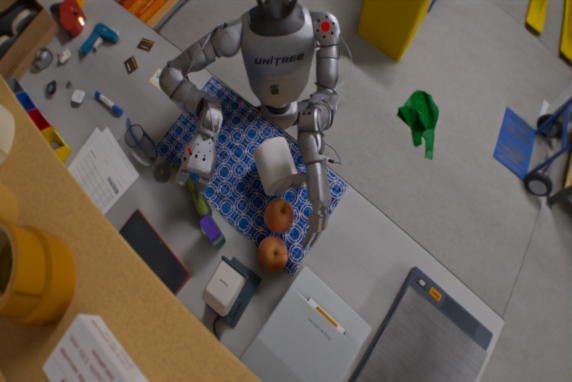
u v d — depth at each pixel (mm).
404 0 1726
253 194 943
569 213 1860
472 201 1883
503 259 1783
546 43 2270
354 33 2211
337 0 2298
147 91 1040
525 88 2127
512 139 1996
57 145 964
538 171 1943
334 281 880
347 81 2099
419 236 1826
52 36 1113
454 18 2286
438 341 774
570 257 1776
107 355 301
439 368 755
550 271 1755
